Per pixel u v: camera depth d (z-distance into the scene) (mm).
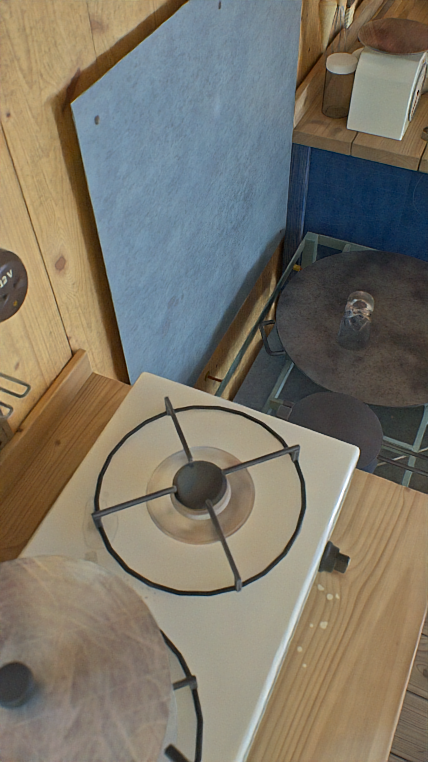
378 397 1266
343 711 677
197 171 1057
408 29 1374
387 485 842
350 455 782
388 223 1603
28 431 855
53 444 894
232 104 1102
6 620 490
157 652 481
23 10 623
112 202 838
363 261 1512
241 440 799
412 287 1454
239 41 1044
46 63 679
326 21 1358
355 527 806
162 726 450
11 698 430
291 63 1318
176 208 1028
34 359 843
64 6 675
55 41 680
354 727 667
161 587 679
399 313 1405
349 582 763
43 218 767
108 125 771
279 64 1254
